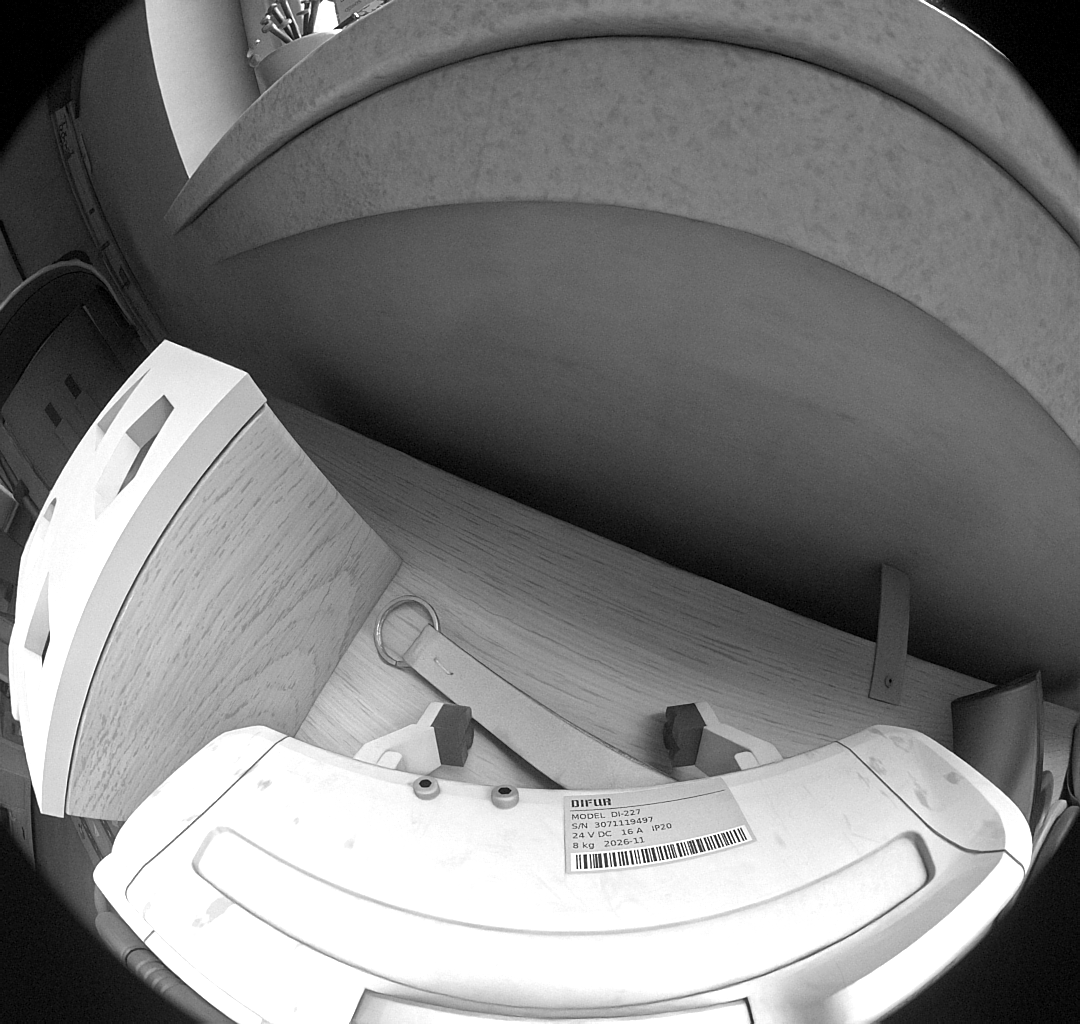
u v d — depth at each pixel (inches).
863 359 3.23
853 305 2.85
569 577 6.09
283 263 7.24
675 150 2.38
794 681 4.52
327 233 5.81
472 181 3.57
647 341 5.00
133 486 2.11
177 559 2.44
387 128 3.11
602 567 6.13
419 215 4.78
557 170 3.09
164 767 1.99
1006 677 3.90
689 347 4.70
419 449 12.32
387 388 9.99
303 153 3.69
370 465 7.95
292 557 4.00
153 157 4.20
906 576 4.94
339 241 5.90
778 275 3.20
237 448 2.90
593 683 5.05
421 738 3.67
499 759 4.47
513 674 5.24
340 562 4.89
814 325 3.38
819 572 6.75
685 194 2.73
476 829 2.00
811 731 3.96
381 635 5.71
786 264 3.04
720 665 4.93
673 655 5.14
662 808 2.10
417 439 11.74
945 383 2.53
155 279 14.28
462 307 6.17
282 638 4.08
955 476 3.12
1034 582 2.30
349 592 5.25
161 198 6.27
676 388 5.36
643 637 5.38
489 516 6.91
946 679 3.47
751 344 4.12
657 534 9.08
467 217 4.53
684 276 3.90
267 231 5.71
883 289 2.45
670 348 4.89
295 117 2.52
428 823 2.00
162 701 2.19
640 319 4.76
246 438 2.97
